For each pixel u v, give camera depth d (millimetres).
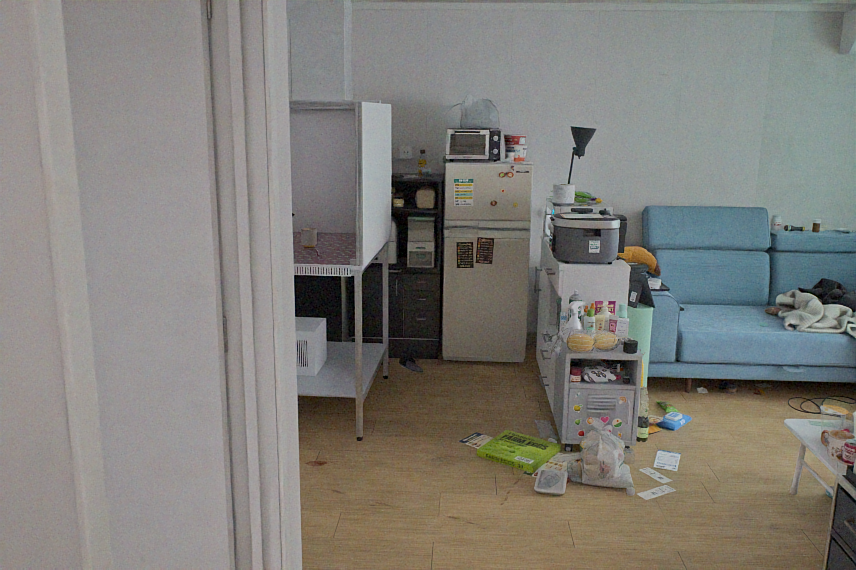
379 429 3867
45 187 832
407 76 4975
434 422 3962
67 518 899
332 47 4641
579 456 3586
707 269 4806
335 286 4716
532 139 5021
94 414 935
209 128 1733
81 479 909
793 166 4971
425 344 4967
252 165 1776
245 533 1991
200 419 1879
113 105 1725
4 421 770
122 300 1828
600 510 3097
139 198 1768
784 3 4737
